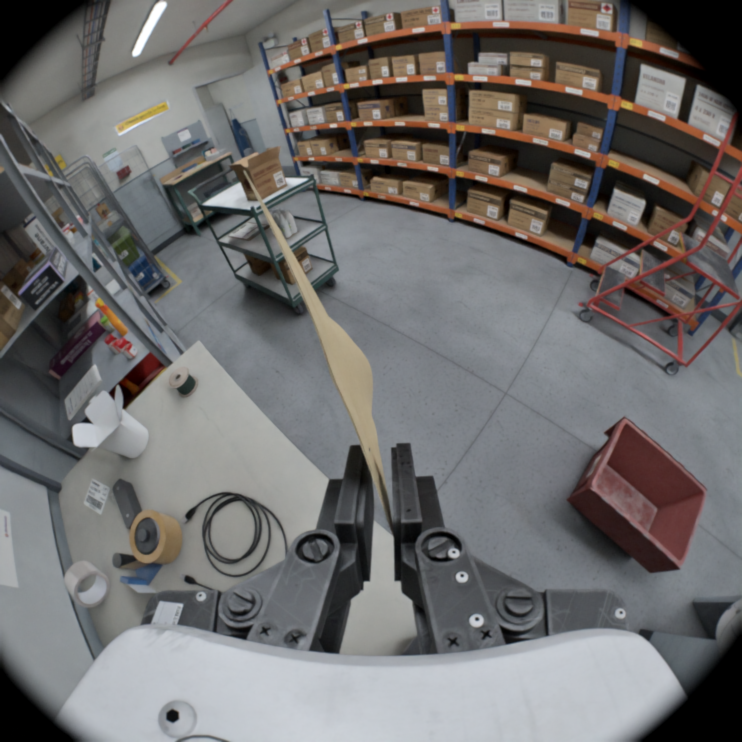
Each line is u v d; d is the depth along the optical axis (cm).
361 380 16.5
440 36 143.3
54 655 19.0
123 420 52.9
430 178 260.9
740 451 82.5
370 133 286.3
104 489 53.4
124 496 47.2
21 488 40.5
